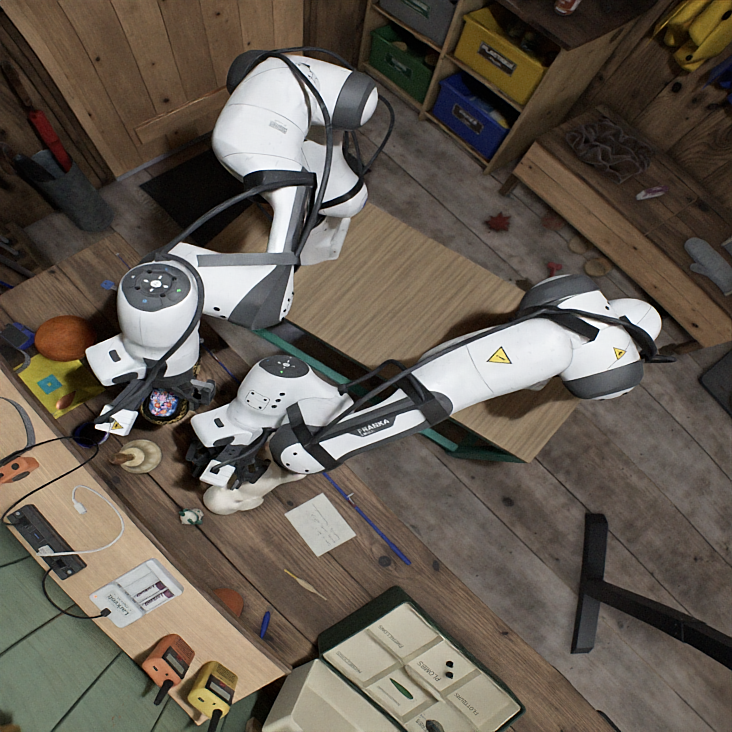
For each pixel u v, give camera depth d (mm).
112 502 791
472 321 1401
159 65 1739
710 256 1737
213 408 1119
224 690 660
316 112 755
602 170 1807
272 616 1026
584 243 2256
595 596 1788
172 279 578
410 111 2383
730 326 1805
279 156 652
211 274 642
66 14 1360
